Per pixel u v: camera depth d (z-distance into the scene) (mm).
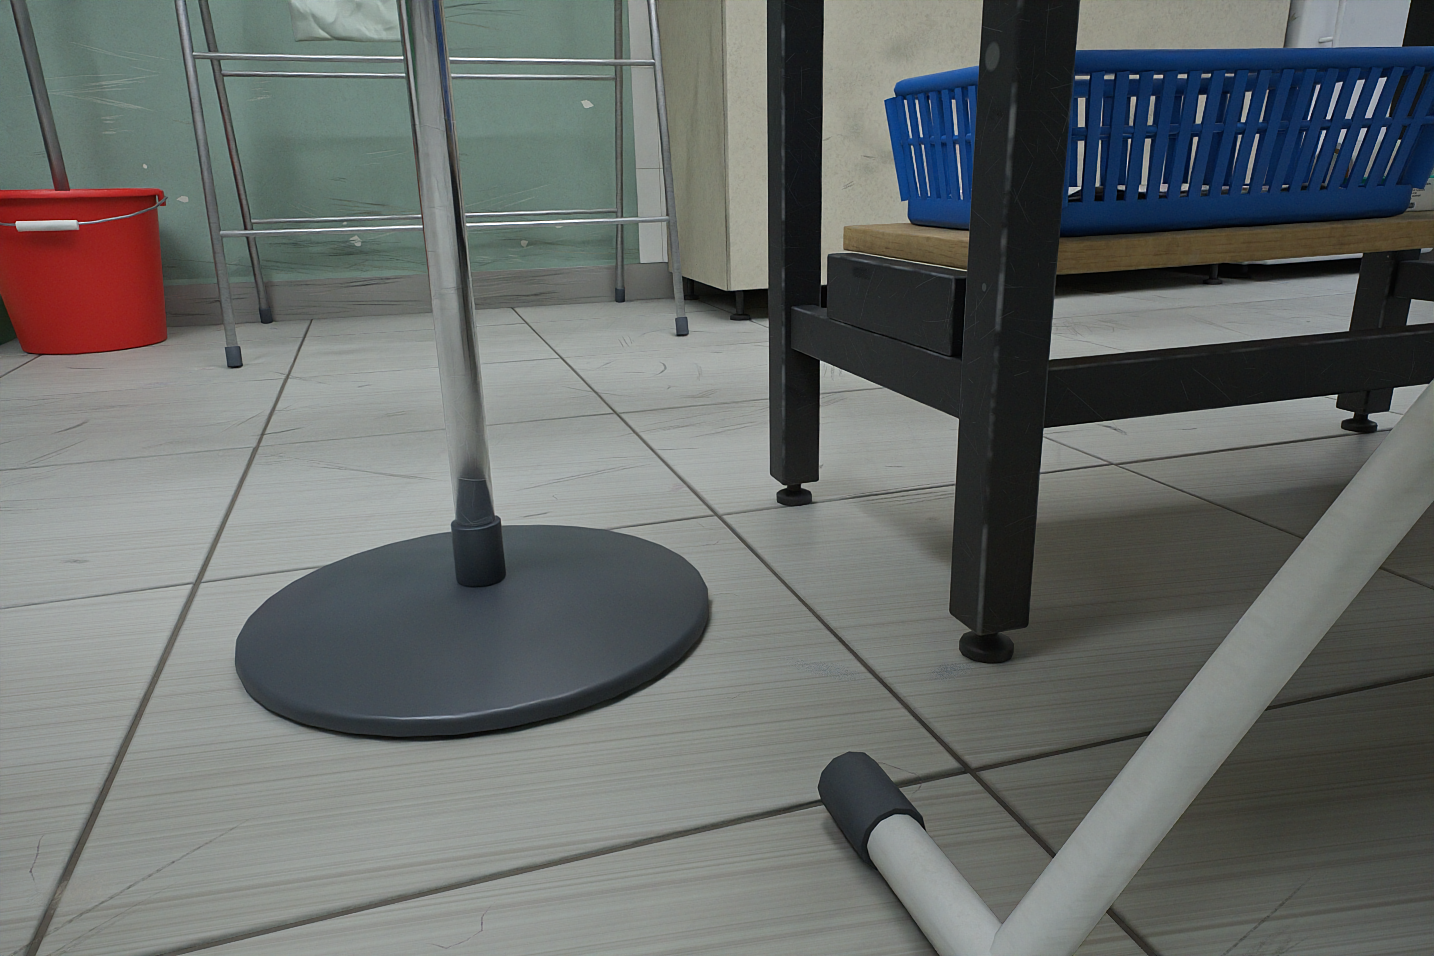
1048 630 640
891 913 404
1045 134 509
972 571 584
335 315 2081
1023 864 430
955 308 586
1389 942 387
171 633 668
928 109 744
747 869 430
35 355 1711
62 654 642
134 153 1900
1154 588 698
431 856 444
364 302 2090
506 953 389
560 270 2194
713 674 593
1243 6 2026
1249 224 628
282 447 1109
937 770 496
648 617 629
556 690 549
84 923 412
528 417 1218
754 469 990
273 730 547
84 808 486
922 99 682
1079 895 337
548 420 1202
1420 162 652
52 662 632
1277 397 612
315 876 434
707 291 2309
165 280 1973
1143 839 336
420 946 393
